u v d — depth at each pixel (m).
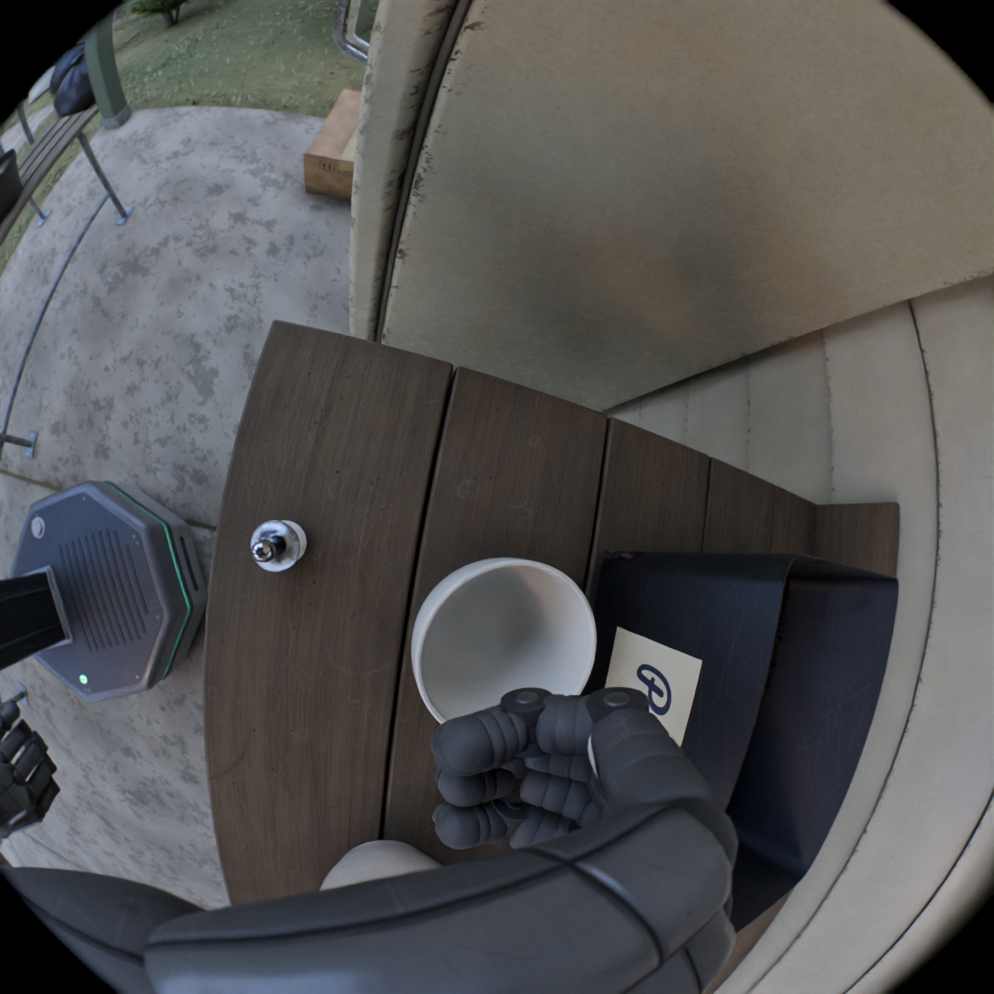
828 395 0.438
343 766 0.197
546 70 0.181
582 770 0.078
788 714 0.274
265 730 0.181
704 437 0.659
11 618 0.328
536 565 0.178
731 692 0.140
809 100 0.134
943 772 0.178
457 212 0.357
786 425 0.499
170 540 0.683
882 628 0.219
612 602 0.242
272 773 0.179
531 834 0.085
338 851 0.188
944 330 0.259
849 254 0.260
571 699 0.076
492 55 0.172
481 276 0.472
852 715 0.219
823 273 0.302
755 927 0.256
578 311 0.518
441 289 0.514
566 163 0.273
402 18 0.137
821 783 0.218
